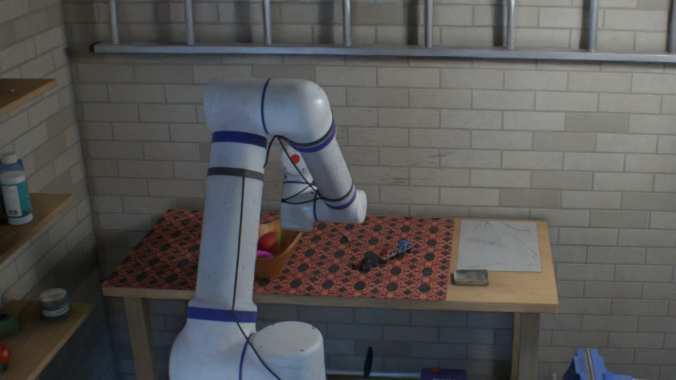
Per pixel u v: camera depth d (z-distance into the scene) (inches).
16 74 105.31
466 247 114.96
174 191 126.02
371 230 119.84
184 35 117.34
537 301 101.42
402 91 118.82
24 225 89.76
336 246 114.85
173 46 114.60
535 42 115.44
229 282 74.48
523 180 122.73
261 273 104.48
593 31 111.93
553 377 81.77
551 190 123.08
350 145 122.07
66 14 116.97
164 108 121.37
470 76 117.59
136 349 108.26
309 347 72.25
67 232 120.37
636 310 129.50
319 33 116.40
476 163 122.14
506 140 120.68
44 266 113.82
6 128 103.42
